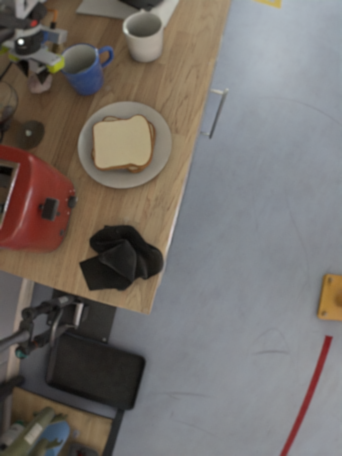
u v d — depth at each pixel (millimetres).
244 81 1623
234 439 1464
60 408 1315
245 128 1599
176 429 1470
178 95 655
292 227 1558
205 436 1466
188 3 679
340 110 1615
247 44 1646
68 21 675
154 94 656
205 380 1494
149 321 1519
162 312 1523
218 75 1625
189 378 1495
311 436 1460
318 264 1543
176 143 646
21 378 1452
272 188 1574
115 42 668
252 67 1632
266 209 1565
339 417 1468
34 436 654
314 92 1622
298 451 1452
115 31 671
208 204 1566
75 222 633
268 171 1581
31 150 645
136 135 615
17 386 1359
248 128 1600
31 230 471
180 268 1541
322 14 1681
